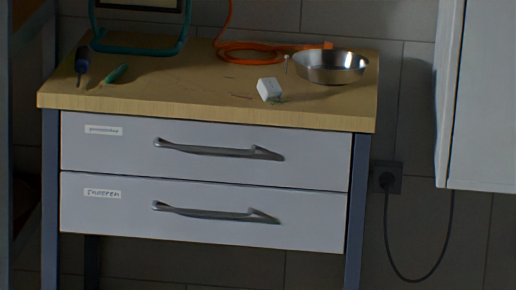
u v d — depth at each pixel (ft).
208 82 9.315
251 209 9.098
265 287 10.978
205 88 9.189
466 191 10.604
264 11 10.305
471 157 8.592
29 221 10.007
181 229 9.212
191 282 11.015
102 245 10.980
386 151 10.558
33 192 10.347
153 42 10.147
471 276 10.810
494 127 8.522
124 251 10.981
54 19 10.292
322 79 9.281
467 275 10.810
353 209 9.073
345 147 8.949
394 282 10.877
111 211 9.213
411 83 10.382
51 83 9.115
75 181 9.168
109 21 10.423
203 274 10.986
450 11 8.633
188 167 9.076
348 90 9.309
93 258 10.839
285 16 10.304
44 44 10.470
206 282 11.005
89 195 9.189
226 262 10.940
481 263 10.771
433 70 10.140
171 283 11.032
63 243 11.001
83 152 9.102
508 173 8.604
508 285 10.808
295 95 9.148
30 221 10.038
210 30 10.382
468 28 8.349
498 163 8.590
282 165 9.020
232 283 10.990
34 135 10.746
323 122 8.841
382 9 10.230
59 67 9.452
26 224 9.923
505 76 8.420
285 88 9.279
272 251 10.880
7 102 9.116
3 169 9.261
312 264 10.887
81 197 9.199
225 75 9.482
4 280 9.506
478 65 8.413
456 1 8.307
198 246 10.918
